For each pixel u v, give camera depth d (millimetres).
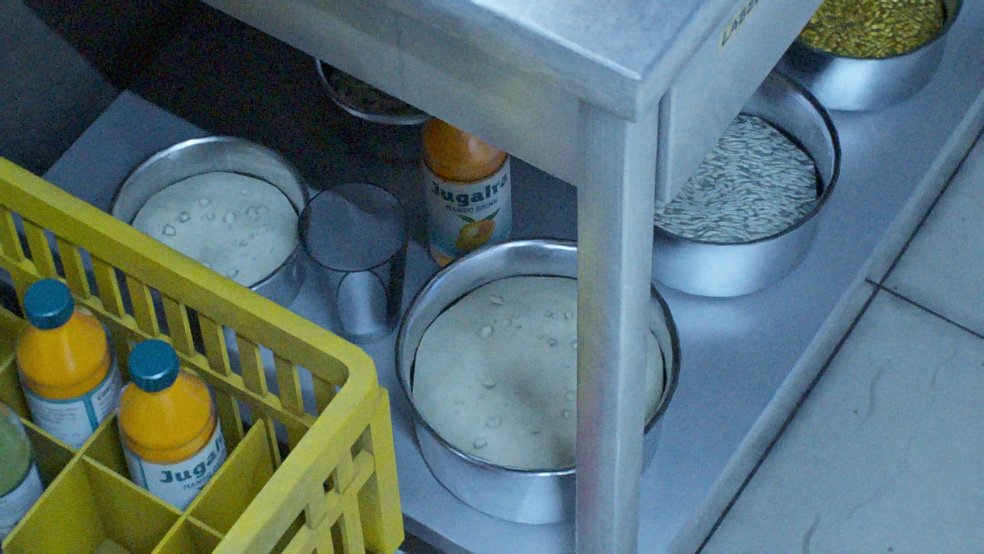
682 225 1984
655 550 1843
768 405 1920
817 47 2091
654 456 1894
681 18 1284
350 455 1566
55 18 2033
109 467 1716
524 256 1910
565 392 1848
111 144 2102
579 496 1671
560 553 1844
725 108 1437
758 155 2025
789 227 1914
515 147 1447
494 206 1923
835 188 2049
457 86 1437
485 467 1779
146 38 2180
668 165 1396
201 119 2116
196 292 1596
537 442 1825
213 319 1611
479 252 1897
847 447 2116
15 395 1744
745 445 1911
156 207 2001
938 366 2164
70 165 2089
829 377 2161
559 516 1844
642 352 1537
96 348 1664
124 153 2096
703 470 1885
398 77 1468
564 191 2055
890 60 2034
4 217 1705
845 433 2125
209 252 1985
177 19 2213
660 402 1810
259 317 1569
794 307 1976
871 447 2115
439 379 1864
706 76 1378
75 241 1649
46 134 2104
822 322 1966
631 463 1632
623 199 1377
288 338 1567
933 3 2119
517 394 1857
